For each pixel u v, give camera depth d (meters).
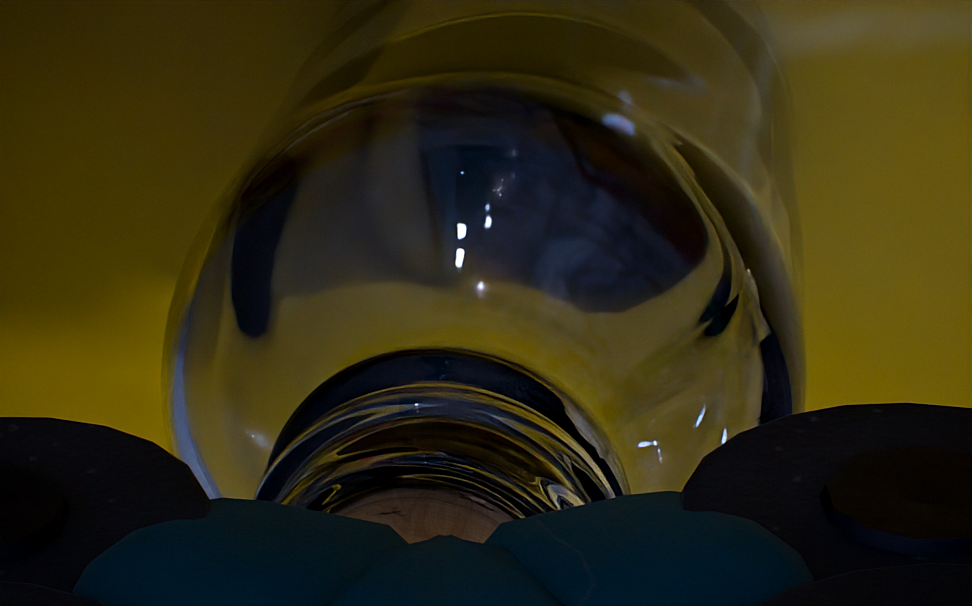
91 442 0.088
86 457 0.087
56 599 0.077
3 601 0.077
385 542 0.083
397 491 0.125
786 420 0.089
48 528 0.082
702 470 0.086
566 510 0.084
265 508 0.085
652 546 0.080
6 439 0.089
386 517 0.121
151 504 0.084
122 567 0.079
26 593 0.077
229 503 0.085
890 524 0.081
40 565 0.080
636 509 0.084
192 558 0.079
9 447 0.088
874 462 0.085
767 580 0.078
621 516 0.083
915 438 0.088
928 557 0.080
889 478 0.084
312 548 0.081
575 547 0.080
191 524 0.082
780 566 0.079
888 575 0.078
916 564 0.079
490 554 0.081
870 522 0.081
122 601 0.078
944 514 0.082
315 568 0.079
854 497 0.083
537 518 0.084
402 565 0.080
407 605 0.076
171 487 0.085
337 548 0.081
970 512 0.082
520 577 0.078
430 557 0.081
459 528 0.121
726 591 0.078
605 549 0.080
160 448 0.088
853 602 0.076
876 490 0.083
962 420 0.089
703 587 0.078
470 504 0.124
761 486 0.085
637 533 0.081
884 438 0.088
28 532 0.081
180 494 0.085
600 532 0.082
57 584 0.079
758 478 0.085
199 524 0.082
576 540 0.081
